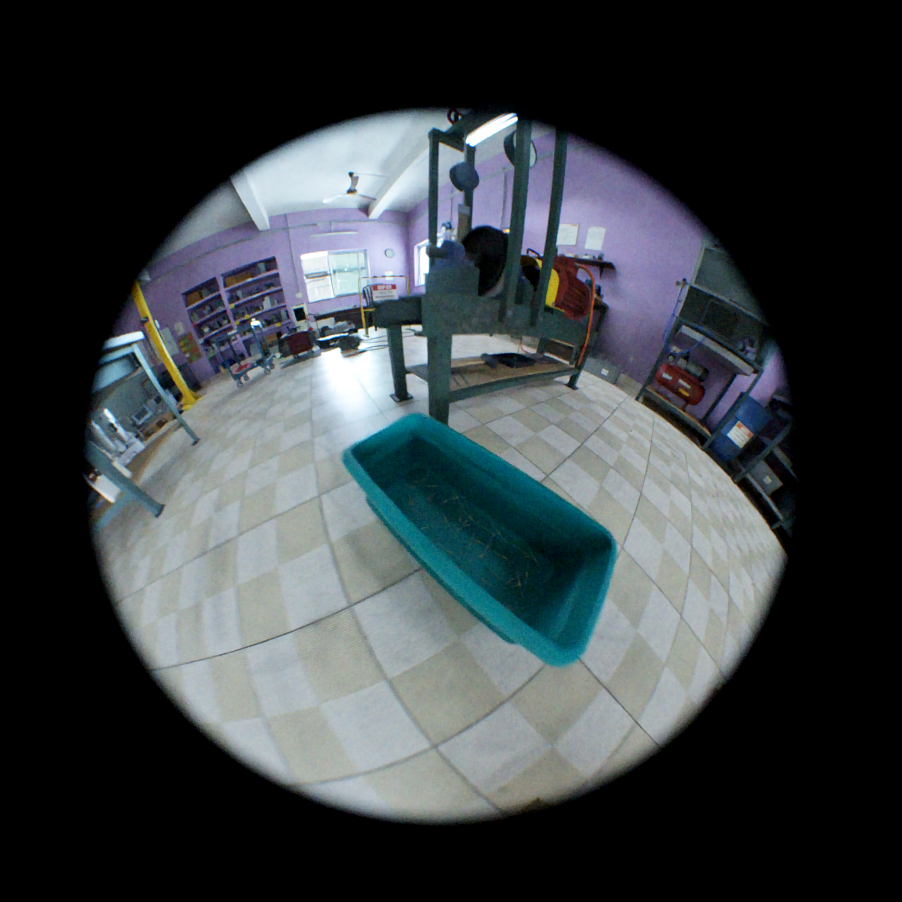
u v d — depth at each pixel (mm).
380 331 2770
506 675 190
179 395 1863
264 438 613
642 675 116
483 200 1206
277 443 586
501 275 372
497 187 919
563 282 479
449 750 96
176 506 325
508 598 281
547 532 296
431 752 93
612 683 131
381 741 101
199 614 154
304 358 1657
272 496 420
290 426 666
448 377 463
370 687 171
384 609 272
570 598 197
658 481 479
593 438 643
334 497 434
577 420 735
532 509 300
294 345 1578
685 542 293
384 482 443
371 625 249
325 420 684
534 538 330
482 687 179
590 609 146
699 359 634
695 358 668
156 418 876
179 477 426
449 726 130
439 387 470
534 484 272
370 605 274
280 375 1298
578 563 247
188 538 268
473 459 352
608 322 1292
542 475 498
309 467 502
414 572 323
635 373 1316
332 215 1612
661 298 672
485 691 173
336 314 3227
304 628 223
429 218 326
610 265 836
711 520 315
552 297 521
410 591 298
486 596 166
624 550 323
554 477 493
